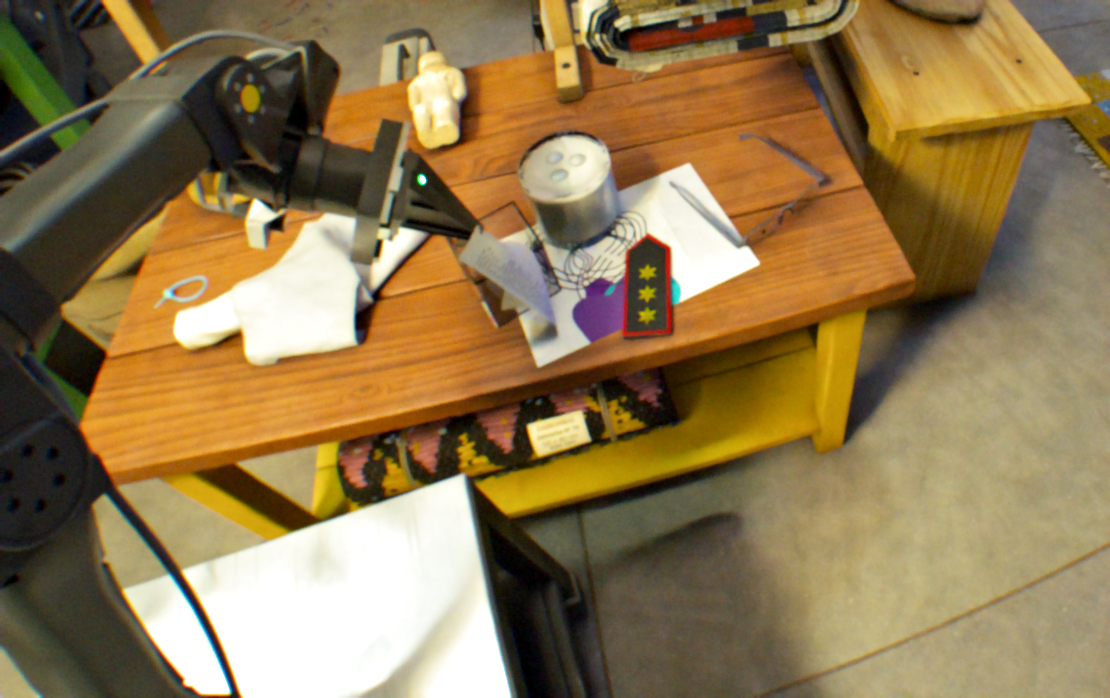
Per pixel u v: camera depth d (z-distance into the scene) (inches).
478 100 35.52
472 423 34.29
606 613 34.18
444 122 31.40
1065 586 35.60
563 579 30.59
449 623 18.34
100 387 21.50
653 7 21.79
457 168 31.63
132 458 19.66
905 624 34.27
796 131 34.17
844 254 28.51
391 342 24.38
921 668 32.55
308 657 16.99
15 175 40.18
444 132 31.61
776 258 28.27
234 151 14.82
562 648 26.48
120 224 11.33
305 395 22.37
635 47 22.46
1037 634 33.68
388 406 22.40
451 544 20.18
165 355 22.90
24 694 25.95
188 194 29.55
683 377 41.15
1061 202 58.75
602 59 22.67
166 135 12.66
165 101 12.86
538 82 36.76
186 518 35.10
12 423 8.13
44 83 39.14
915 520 38.77
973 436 42.87
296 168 17.16
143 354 22.81
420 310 25.57
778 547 37.47
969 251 47.39
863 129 46.33
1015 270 53.16
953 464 41.44
